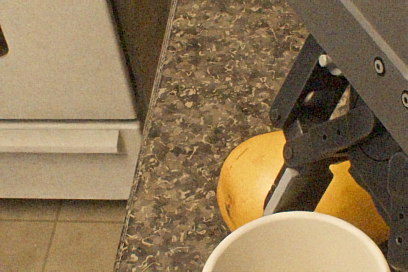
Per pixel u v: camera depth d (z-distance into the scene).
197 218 0.608
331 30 0.340
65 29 1.460
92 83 1.531
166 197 0.621
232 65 0.687
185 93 0.675
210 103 0.667
